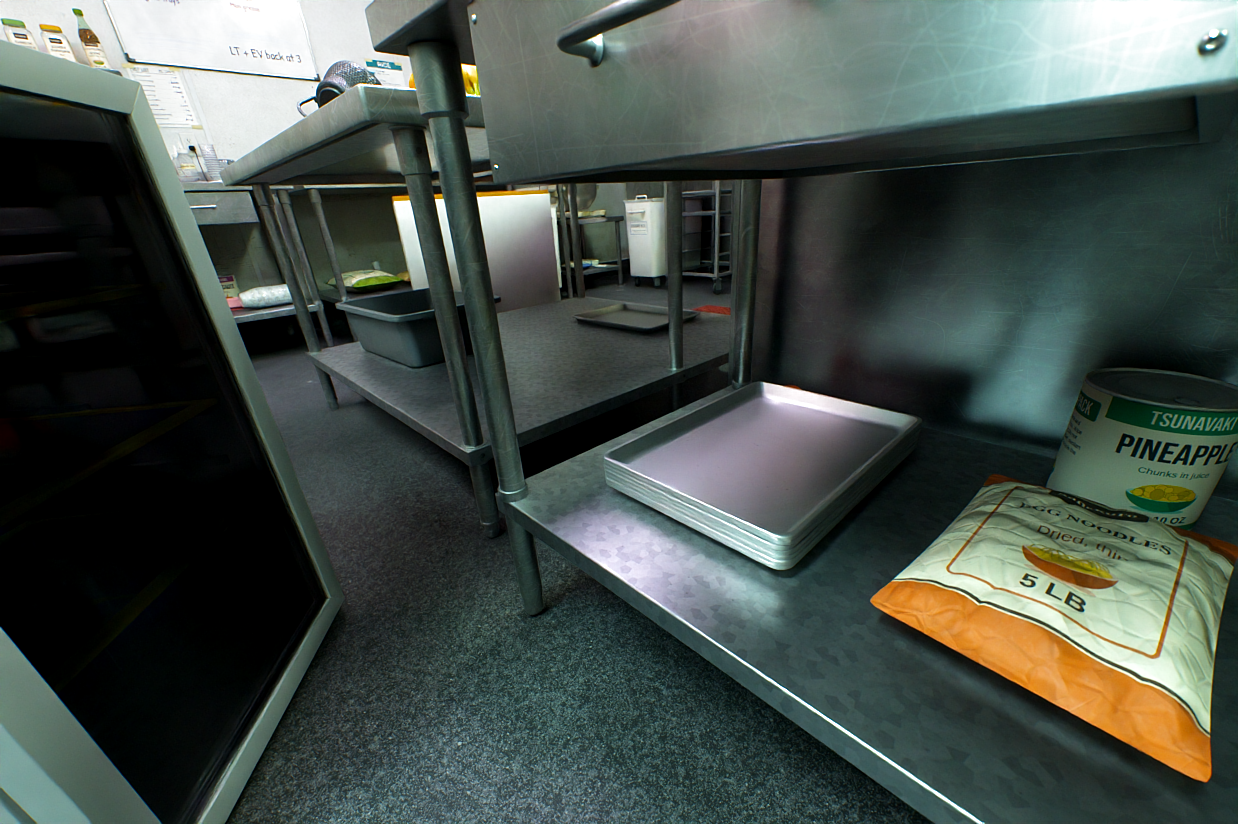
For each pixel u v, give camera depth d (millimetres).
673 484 731
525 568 856
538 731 711
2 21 2209
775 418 927
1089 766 390
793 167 735
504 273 2632
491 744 697
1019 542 510
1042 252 792
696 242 4510
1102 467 643
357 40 3226
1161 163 674
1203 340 700
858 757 424
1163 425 585
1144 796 369
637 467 784
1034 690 407
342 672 823
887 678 470
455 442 1060
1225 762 387
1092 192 730
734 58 283
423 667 823
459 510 1254
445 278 890
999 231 821
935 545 562
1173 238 689
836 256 1024
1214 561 513
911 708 442
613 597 946
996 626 447
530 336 1915
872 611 546
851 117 251
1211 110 231
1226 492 734
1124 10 178
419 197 827
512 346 1789
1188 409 568
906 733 422
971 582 482
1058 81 195
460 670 813
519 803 626
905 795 401
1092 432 648
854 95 247
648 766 658
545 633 874
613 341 1774
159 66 2668
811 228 1041
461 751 690
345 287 3159
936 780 387
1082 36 187
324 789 654
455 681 795
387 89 705
